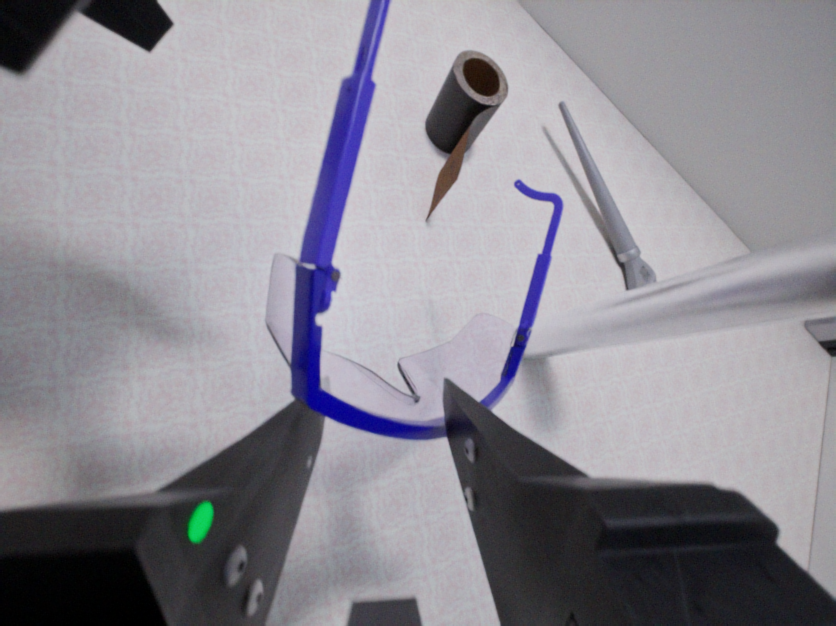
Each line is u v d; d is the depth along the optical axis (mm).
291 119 317
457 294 342
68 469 216
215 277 268
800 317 163
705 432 429
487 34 435
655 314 215
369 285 311
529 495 66
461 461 103
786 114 412
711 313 189
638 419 394
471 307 345
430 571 280
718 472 423
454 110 324
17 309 222
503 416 333
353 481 273
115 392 232
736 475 433
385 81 364
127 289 246
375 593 263
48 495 210
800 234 498
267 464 75
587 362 384
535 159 420
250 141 299
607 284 421
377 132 347
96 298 238
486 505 86
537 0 457
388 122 354
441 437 123
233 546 63
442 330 328
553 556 59
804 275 153
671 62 432
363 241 318
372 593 262
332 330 291
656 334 222
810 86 384
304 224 301
